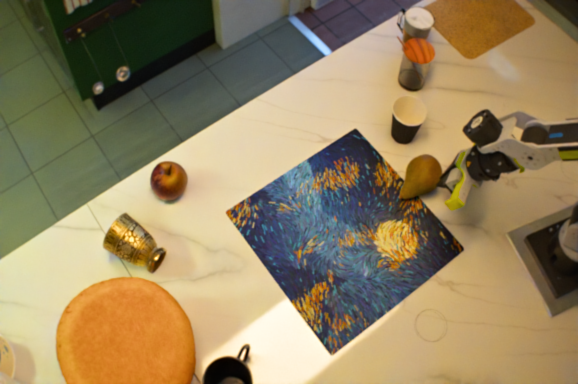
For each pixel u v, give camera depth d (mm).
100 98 2470
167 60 2578
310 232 1204
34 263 1167
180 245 1190
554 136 934
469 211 1230
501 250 1185
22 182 2334
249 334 1100
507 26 1504
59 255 1176
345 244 1191
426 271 1162
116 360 956
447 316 1116
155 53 2490
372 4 2842
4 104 2536
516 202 1241
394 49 1456
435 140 1320
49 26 2126
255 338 1096
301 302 1131
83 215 1222
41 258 1172
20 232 2221
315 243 1192
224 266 1168
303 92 1385
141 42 2389
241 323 1111
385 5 2840
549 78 1419
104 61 2328
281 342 1093
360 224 1213
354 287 1146
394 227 1210
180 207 1233
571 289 1115
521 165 987
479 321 1110
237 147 1307
